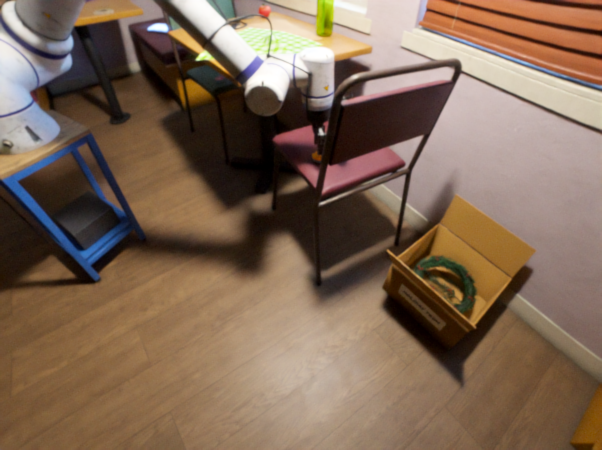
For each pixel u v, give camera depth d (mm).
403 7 1026
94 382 988
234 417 939
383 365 1064
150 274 1304
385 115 803
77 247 1209
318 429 921
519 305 1159
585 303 941
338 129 759
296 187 1697
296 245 1430
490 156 1021
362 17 1186
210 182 1718
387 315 1199
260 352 1093
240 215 1551
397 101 780
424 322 1140
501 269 1105
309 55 810
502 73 857
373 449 881
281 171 1789
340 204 1614
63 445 867
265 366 1059
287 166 1757
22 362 1025
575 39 712
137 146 1967
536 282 1063
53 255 1353
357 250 1416
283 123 2143
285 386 1013
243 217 1543
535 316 1115
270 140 1628
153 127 2130
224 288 1271
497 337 1125
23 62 835
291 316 1194
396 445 888
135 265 1332
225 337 1128
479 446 882
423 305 1099
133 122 2186
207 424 921
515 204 1015
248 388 1005
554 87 765
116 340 1095
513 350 1088
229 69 730
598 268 867
